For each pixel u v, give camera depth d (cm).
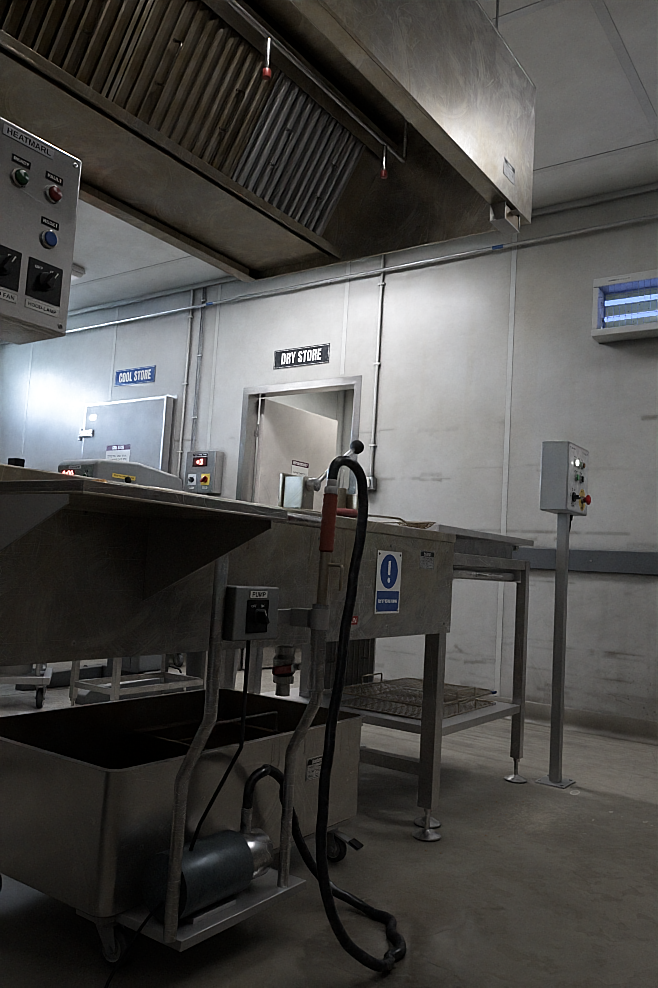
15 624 122.5
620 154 403.9
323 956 162.6
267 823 186.5
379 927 177.3
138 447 640.0
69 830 154.6
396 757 246.6
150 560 143.5
